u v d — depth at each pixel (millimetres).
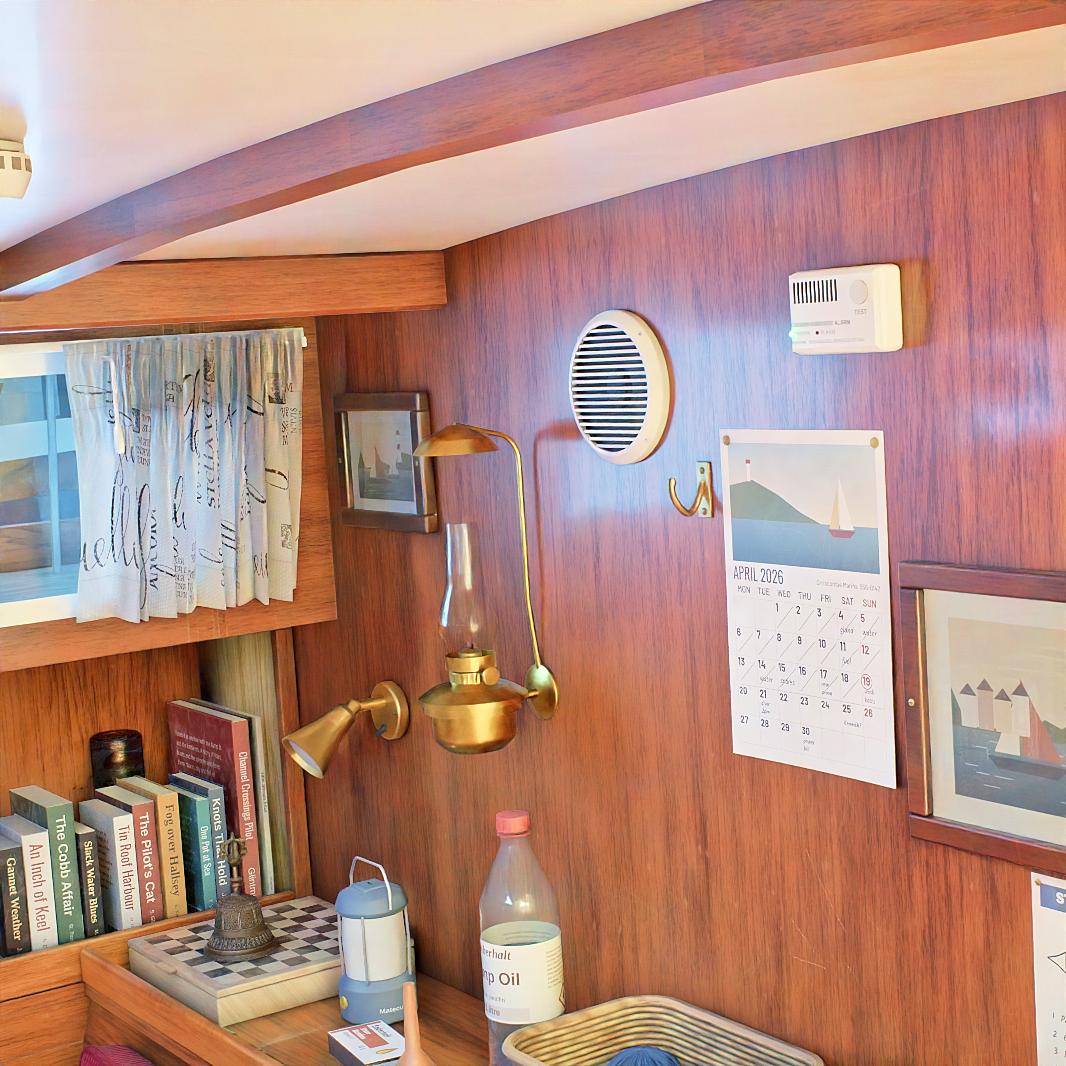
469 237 2050
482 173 1600
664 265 1806
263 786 2552
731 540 1768
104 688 2677
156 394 2191
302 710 2532
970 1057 1590
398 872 2365
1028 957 1525
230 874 2577
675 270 1793
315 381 2389
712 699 1819
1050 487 1454
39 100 1081
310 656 2496
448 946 2283
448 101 1119
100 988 2326
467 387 2112
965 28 803
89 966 2350
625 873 1967
